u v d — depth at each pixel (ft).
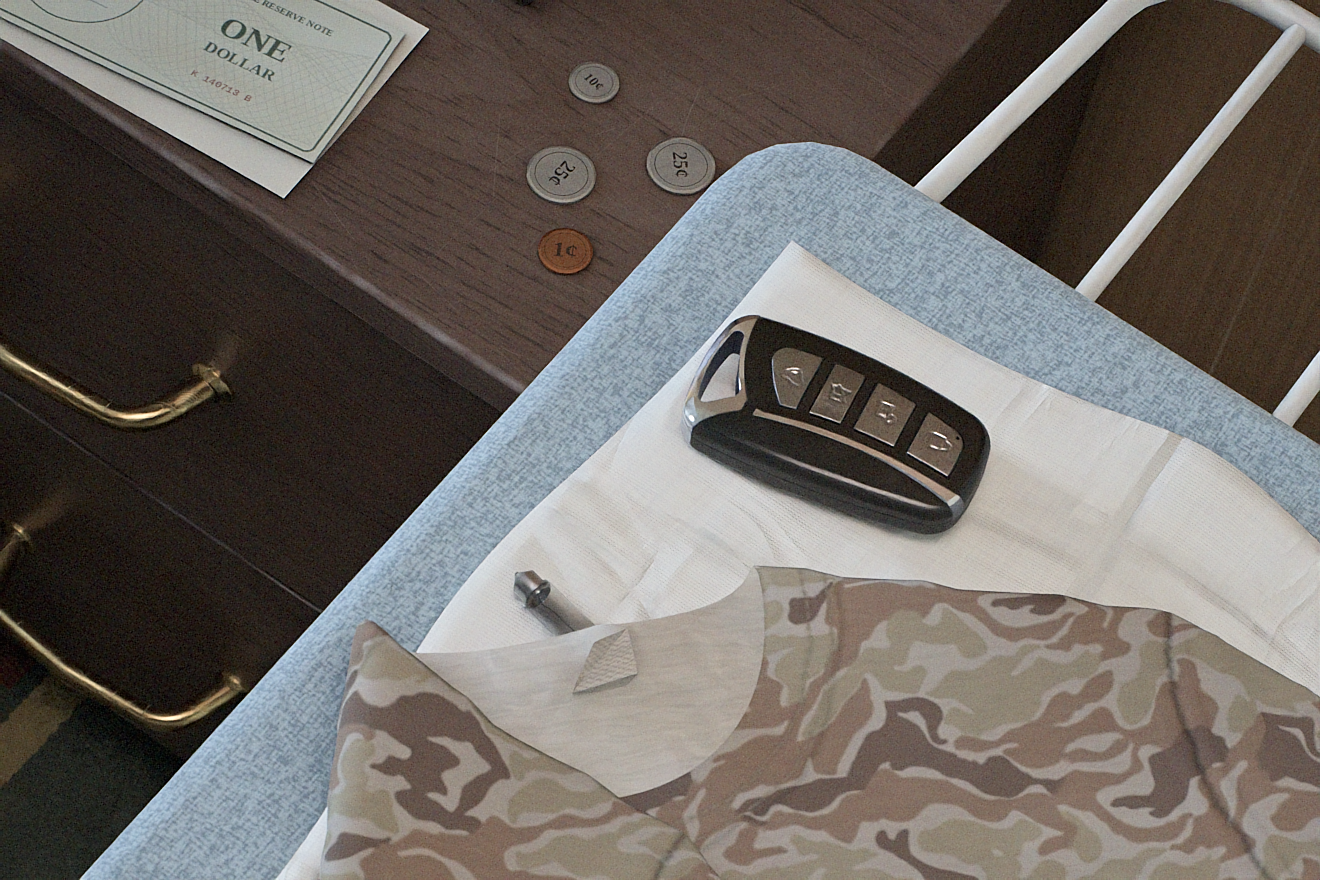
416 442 3.777
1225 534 2.454
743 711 2.334
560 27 3.674
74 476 4.489
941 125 4.007
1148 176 4.757
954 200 4.314
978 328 2.518
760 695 2.337
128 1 3.608
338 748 2.252
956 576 2.411
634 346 2.471
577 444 2.425
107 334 4.069
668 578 2.380
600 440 2.430
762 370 2.424
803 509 2.422
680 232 2.533
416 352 3.523
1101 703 2.369
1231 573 2.441
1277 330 4.846
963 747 2.338
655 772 2.303
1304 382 2.610
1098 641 2.392
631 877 2.252
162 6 3.611
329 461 3.958
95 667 5.027
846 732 2.332
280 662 2.323
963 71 3.777
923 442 2.404
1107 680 2.378
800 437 2.397
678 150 3.609
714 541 2.399
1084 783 2.337
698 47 3.685
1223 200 4.697
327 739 2.289
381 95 3.601
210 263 3.749
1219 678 2.390
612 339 2.472
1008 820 2.316
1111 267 2.639
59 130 3.725
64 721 5.374
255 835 2.249
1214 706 2.379
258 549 4.294
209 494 4.255
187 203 3.670
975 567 2.417
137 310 3.963
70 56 3.571
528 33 3.665
